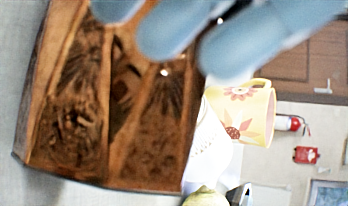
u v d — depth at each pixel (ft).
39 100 0.397
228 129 1.330
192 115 0.476
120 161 0.385
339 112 8.766
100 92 0.390
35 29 0.573
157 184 0.425
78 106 0.390
